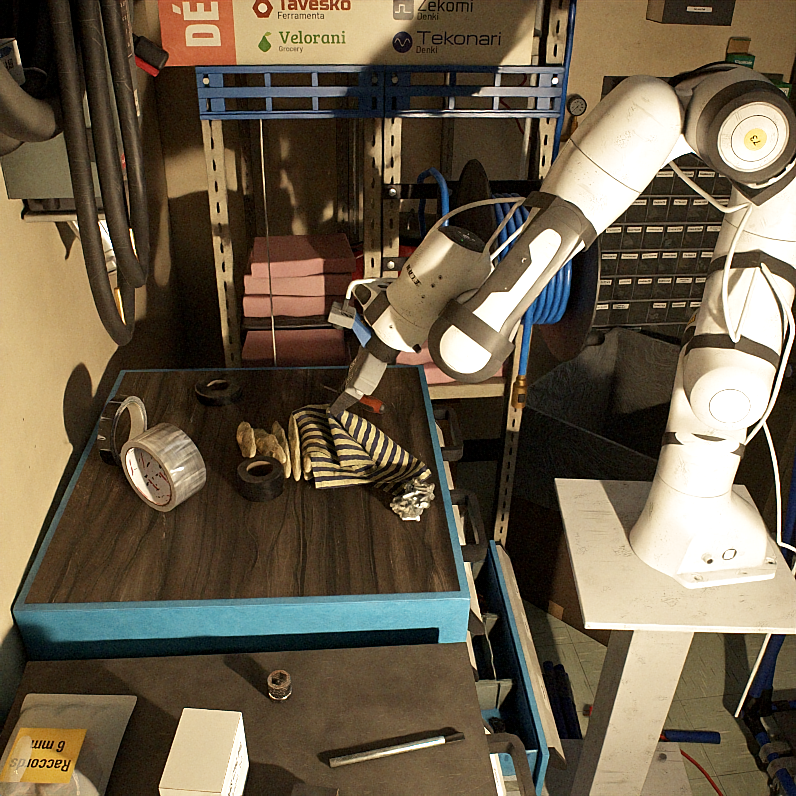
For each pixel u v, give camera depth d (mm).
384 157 1398
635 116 877
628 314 2575
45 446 1151
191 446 1116
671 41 2298
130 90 680
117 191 621
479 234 1256
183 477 1100
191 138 2281
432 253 1029
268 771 829
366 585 1027
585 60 2299
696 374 989
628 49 2297
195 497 1174
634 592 1153
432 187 1432
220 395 1387
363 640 1041
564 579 2255
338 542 1096
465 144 2388
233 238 2453
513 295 945
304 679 934
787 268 932
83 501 1159
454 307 976
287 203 2417
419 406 1406
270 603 997
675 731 1977
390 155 1397
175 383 1458
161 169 2268
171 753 737
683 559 1158
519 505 2261
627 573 1187
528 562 2327
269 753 848
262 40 1263
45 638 1001
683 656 1302
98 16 568
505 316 955
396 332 1083
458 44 1303
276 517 1139
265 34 1259
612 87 2346
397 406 1405
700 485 1113
